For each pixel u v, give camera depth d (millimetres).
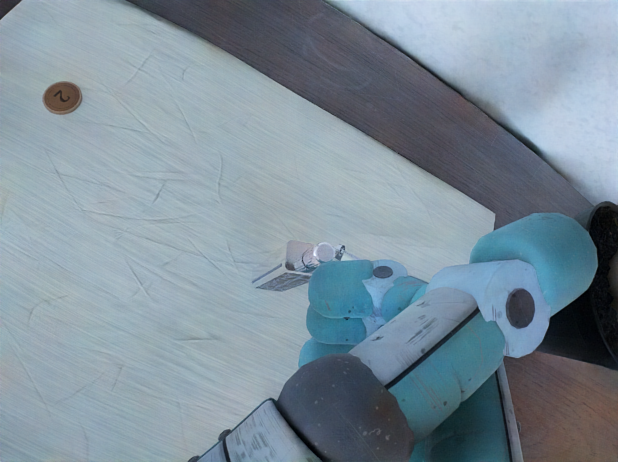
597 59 259
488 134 329
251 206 220
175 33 233
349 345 141
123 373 170
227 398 185
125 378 169
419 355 58
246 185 222
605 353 177
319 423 51
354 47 296
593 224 206
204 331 190
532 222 75
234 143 227
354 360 61
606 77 268
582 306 181
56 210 179
